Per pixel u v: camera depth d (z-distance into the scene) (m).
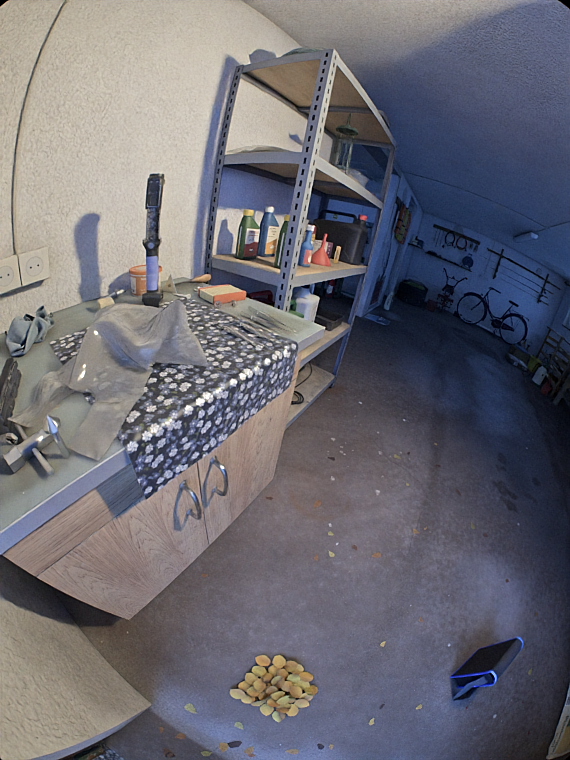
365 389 2.083
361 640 0.668
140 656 0.494
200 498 0.607
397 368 2.497
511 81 0.300
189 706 0.381
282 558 0.945
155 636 0.578
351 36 0.440
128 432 0.308
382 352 2.740
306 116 0.926
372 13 0.257
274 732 0.339
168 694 0.402
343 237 1.355
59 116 0.265
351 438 1.601
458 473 1.452
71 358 0.410
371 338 3.007
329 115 0.894
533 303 4.292
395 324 3.669
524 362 3.761
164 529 0.515
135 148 0.505
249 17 0.335
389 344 2.969
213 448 0.460
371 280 3.291
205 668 0.524
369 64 0.637
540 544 0.959
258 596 0.796
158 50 0.296
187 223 0.824
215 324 0.603
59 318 0.535
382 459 1.489
